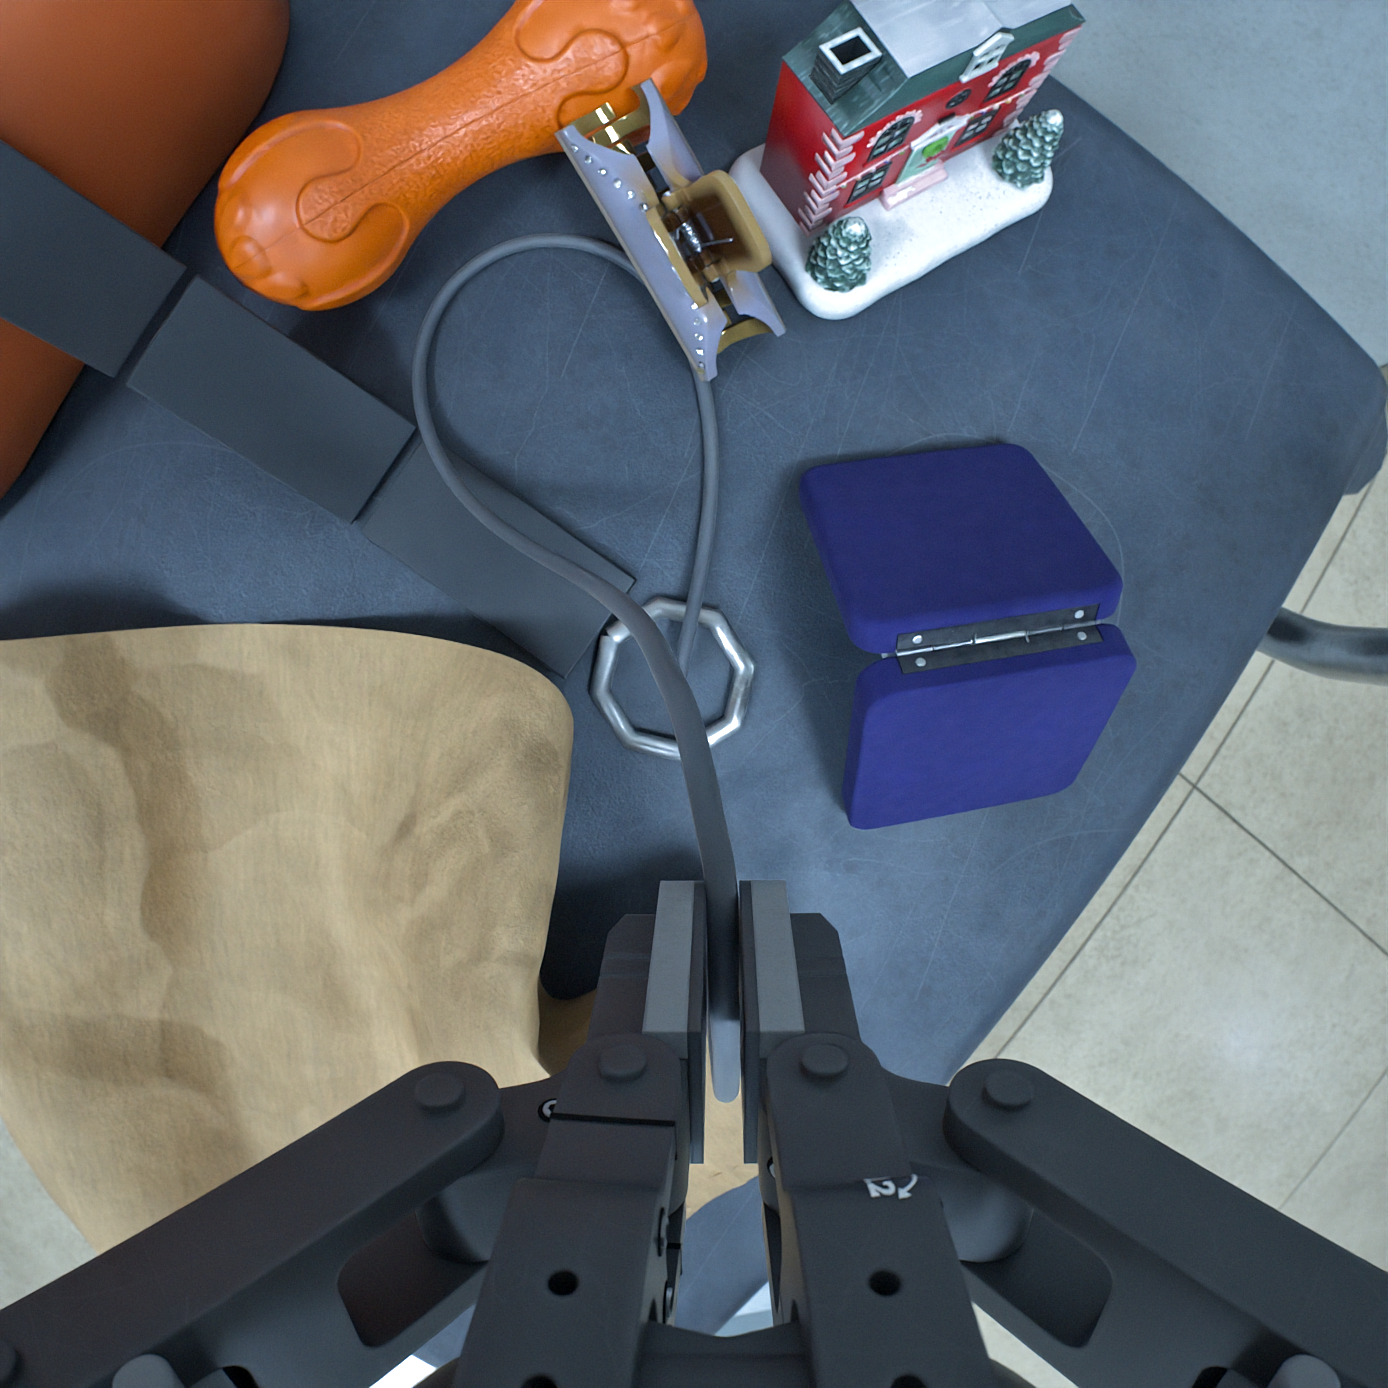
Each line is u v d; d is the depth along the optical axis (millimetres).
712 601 286
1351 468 293
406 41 268
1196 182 467
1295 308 284
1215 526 289
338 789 283
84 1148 249
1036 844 295
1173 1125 995
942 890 295
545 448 281
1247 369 285
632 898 292
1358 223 400
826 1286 55
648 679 287
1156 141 459
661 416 281
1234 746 959
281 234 220
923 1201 62
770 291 279
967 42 182
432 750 256
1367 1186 1019
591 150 216
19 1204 962
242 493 279
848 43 185
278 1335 60
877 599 228
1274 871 973
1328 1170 1013
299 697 281
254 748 284
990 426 284
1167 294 283
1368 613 953
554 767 242
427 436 271
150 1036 277
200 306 229
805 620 287
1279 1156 1007
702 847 123
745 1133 98
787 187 253
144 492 278
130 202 233
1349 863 976
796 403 282
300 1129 289
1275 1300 52
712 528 279
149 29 192
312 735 282
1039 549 237
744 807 291
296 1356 62
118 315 214
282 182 214
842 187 235
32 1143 243
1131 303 283
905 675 224
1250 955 980
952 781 265
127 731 262
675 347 280
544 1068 199
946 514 252
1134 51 406
